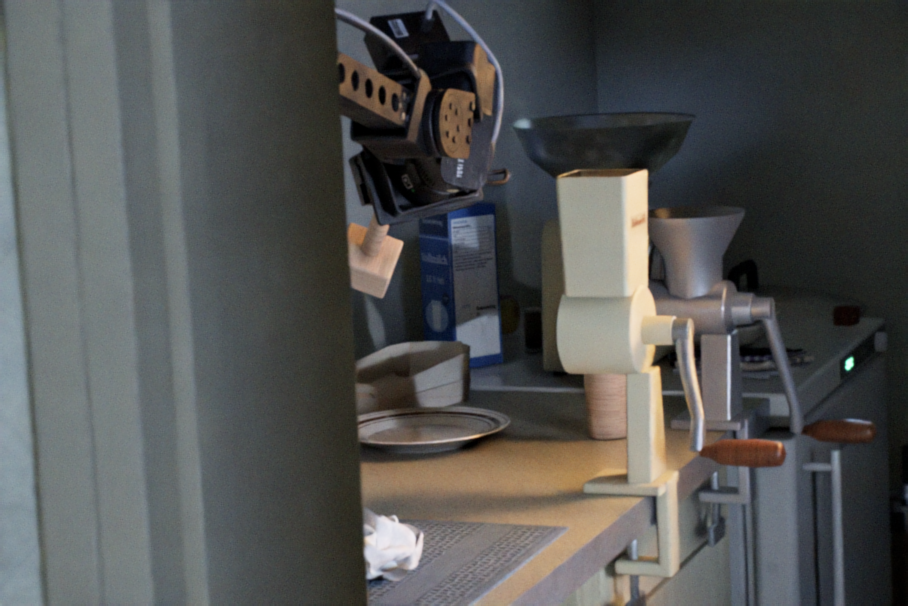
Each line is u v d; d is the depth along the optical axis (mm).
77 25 985
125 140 990
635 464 2272
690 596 2597
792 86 3841
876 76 3790
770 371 2818
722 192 3911
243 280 1092
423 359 2837
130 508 1012
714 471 2492
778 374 2563
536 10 3678
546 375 2916
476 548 2090
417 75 1922
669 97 3919
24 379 1036
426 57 2056
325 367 1177
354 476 1211
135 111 998
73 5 984
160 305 1019
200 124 1028
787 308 3499
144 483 1009
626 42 3931
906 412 3857
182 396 1028
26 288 1014
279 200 1127
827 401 2914
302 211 1150
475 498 2290
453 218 2948
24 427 1040
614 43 3939
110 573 1021
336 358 1189
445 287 2967
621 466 2397
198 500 1033
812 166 3850
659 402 2287
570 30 3830
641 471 2270
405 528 2038
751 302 2531
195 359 1026
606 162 2834
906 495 3560
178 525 1037
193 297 1024
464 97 2008
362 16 3059
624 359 2246
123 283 996
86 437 1015
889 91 3786
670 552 2285
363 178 2140
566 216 2246
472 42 2046
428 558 2064
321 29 1169
